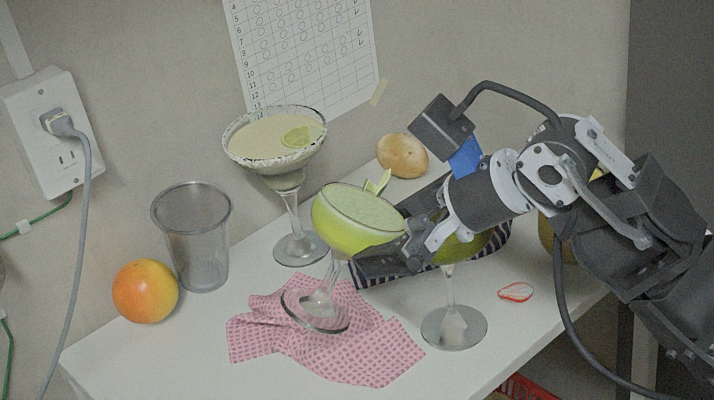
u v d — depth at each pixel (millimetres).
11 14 872
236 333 1027
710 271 704
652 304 709
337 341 970
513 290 1010
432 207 861
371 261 810
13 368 1020
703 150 1016
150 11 968
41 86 883
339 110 1206
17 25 880
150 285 1019
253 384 964
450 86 1340
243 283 1101
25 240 971
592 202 670
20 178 941
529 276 1039
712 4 919
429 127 735
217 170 1108
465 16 1267
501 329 978
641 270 733
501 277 1044
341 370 945
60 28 909
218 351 1012
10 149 922
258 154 1024
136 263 1035
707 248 704
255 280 1102
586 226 720
